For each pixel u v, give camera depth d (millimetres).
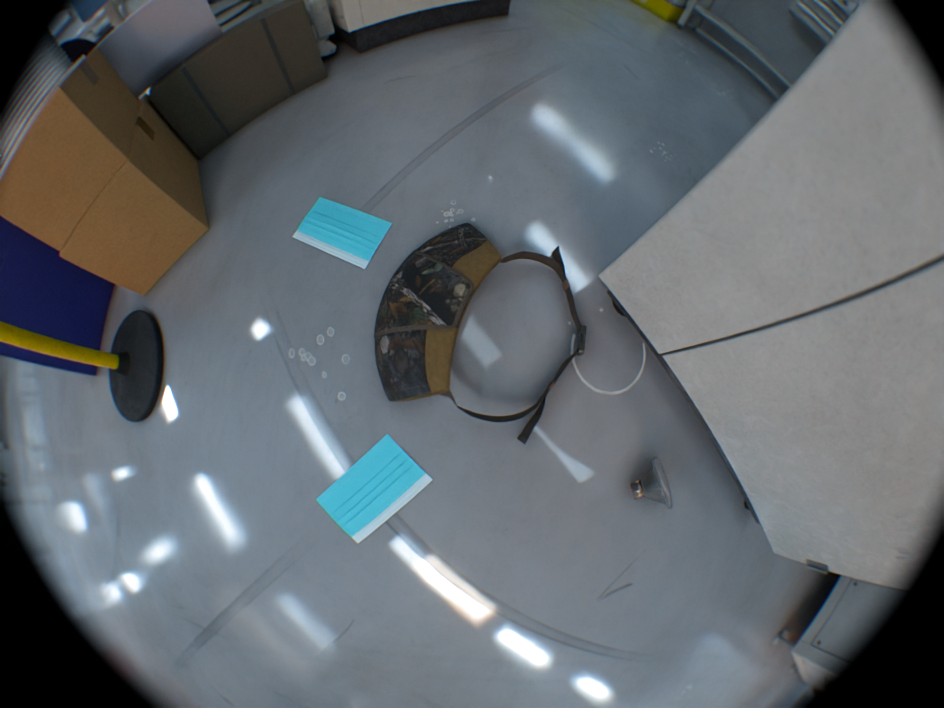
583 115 628
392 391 397
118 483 281
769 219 146
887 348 77
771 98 999
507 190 537
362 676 250
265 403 399
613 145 605
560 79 672
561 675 275
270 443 382
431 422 417
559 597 341
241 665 193
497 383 440
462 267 418
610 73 718
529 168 558
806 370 161
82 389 318
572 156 579
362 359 434
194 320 421
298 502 359
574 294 489
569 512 389
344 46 685
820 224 109
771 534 264
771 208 141
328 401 412
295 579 313
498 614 327
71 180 139
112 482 275
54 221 135
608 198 554
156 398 362
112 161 199
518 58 691
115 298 404
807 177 103
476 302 472
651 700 216
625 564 361
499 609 331
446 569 350
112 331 382
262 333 430
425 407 423
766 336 195
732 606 307
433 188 527
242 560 305
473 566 355
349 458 391
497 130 584
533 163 563
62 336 234
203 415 376
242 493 348
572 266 503
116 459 299
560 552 368
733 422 284
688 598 328
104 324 379
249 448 374
